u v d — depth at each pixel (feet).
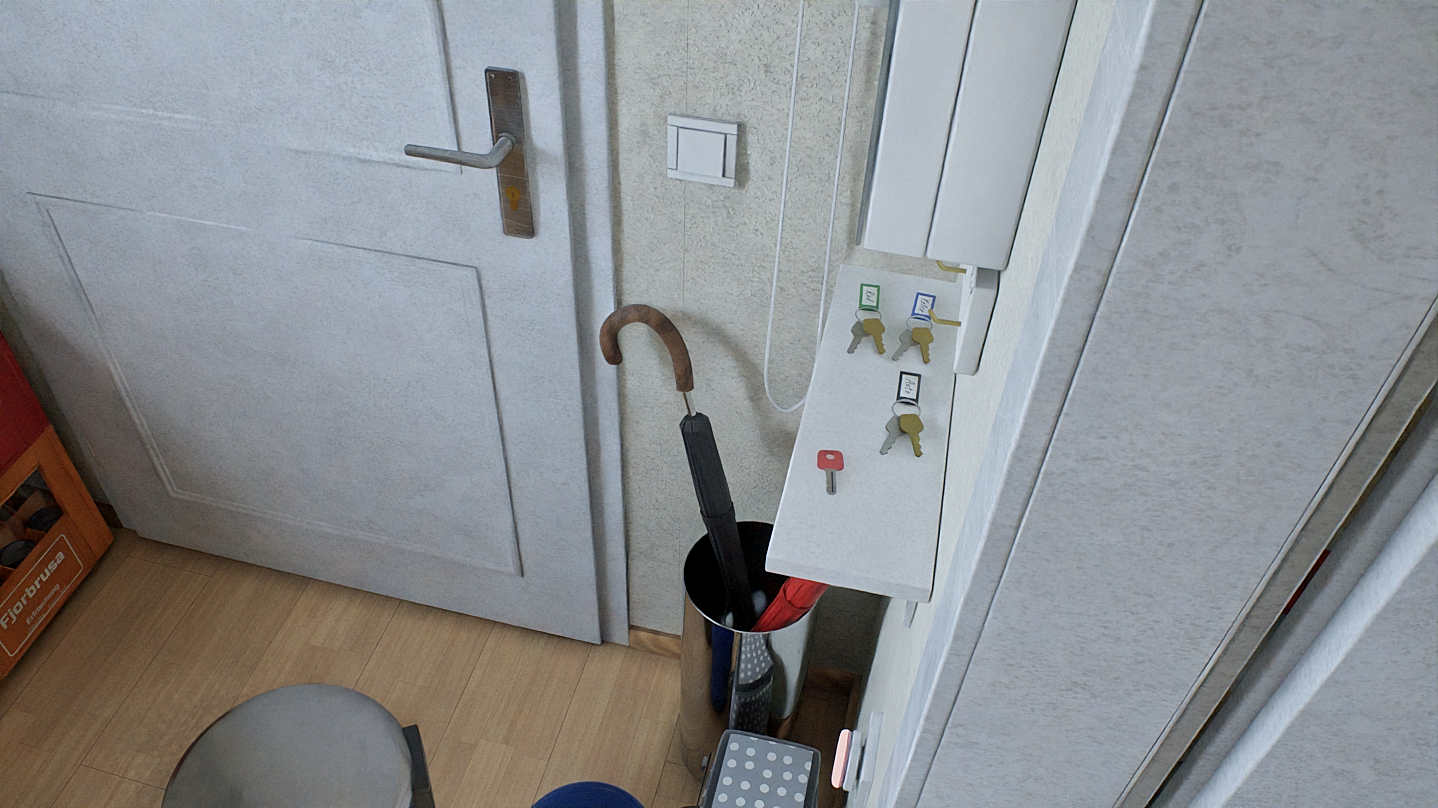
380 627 6.438
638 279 4.505
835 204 3.978
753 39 3.659
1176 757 2.016
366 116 4.154
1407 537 1.498
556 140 4.031
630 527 5.669
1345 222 1.172
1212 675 1.826
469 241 4.472
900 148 2.155
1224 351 1.327
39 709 5.914
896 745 2.492
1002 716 1.981
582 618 6.233
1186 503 1.515
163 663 6.180
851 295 3.476
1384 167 1.119
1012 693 1.924
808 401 3.098
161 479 6.264
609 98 3.947
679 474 5.289
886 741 3.217
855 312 3.388
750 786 4.737
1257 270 1.239
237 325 5.181
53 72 4.357
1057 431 1.481
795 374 4.664
